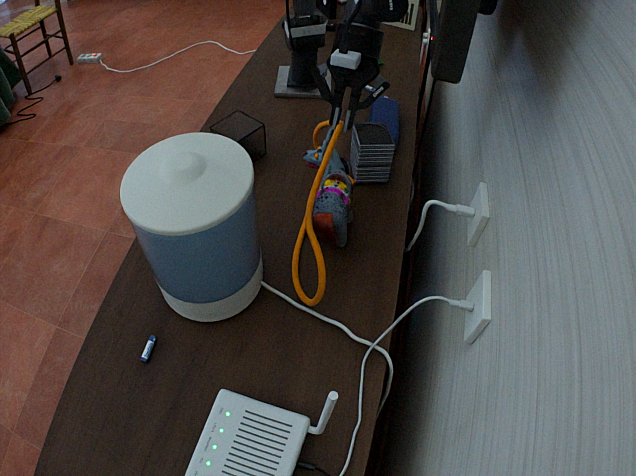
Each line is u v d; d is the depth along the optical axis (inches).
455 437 18.49
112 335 24.44
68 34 99.23
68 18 108.24
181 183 18.90
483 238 22.46
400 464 28.61
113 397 22.07
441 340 27.34
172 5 105.52
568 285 11.31
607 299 8.78
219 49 86.48
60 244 54.43
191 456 20.43
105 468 19.42
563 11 12.72
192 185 18.96
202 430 21.38
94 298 49.65
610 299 8.63
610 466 6.36
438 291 32.19
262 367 23.79
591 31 10.40
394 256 28.55
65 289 50.15
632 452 5.77
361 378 23.37
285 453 19.65
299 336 25.01
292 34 34.46
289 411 21.11
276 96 39.05
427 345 31.53
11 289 49.53
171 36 91.79
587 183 10.92
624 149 8.68
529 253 15.21
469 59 33.51
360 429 21.72
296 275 27.05
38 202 59.21
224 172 19.72
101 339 24.22
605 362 8.15
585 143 11.22
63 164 64.41
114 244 54.71
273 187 31.98
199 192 18.87
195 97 74.88
